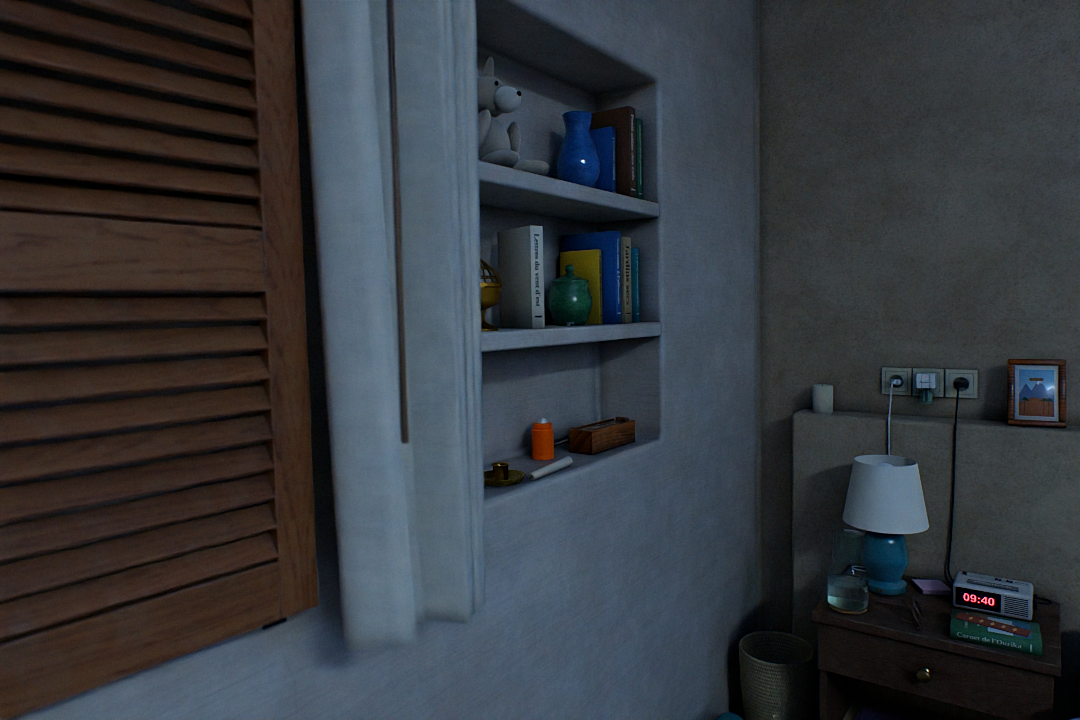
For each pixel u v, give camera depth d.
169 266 0.735
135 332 0.728
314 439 0.963
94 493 0.693
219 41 0.772
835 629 1.807
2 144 0.642
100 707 0.751
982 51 1.971
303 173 0.941
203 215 0.765
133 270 0.710
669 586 1.872
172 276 0.738
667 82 1.809
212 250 0.768
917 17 2.057
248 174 0.877
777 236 2.327
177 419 0.745
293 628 0.941
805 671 2.045
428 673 1.148
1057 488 1.836
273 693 0.919
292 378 0.844
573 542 1.491
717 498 2.130
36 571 0.663
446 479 0.869
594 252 1.687
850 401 2.229
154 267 0.724
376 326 0.802
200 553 0.784
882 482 1.870
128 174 0.710
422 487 0.877
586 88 1.818
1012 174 1.949
